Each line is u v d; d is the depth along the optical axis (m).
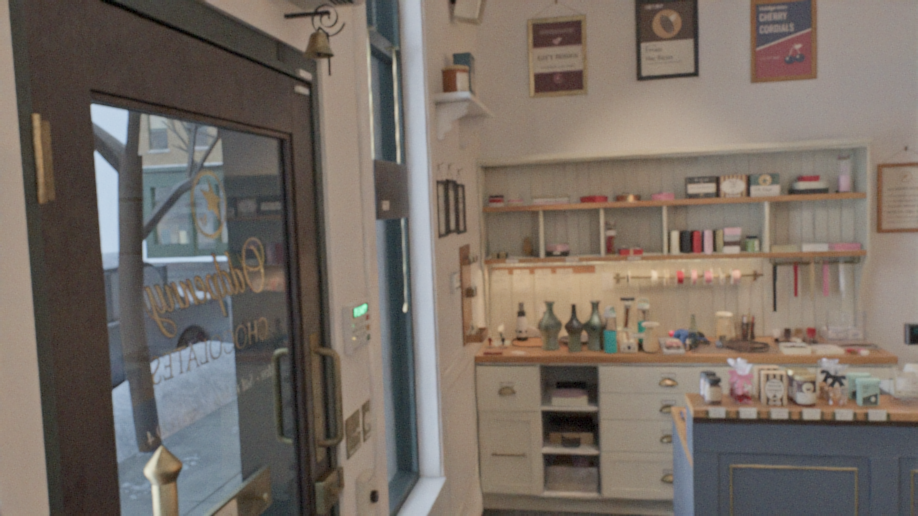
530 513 4.151
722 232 4.195
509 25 4.505
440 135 3.278
